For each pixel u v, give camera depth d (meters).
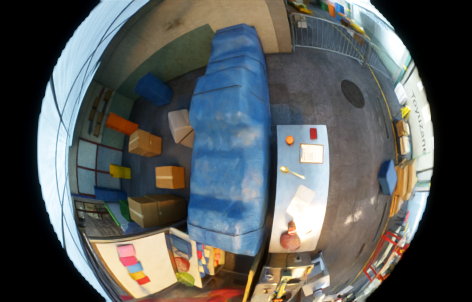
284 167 1.076
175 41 1.749
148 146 2.288
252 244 0.917
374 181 1.095
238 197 1.052
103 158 2.585
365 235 0.848
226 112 0.975
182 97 2.712
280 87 1.994
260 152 1.079
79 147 1.396
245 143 1.136
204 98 1.072
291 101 1.894
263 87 1.293
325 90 1.707
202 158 1.165
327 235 1.287
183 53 2.173
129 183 3.041
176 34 1.559
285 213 1.003
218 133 1.178
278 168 1.103
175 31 1.467
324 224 1.368
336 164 1.496
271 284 0.535
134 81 2.723
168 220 1.661
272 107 1.983
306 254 0.904
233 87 1.000
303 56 1.934
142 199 1.525
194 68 2.762
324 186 0.927
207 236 0.910
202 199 1.129
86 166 1.719
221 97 1.021
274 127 1.920
